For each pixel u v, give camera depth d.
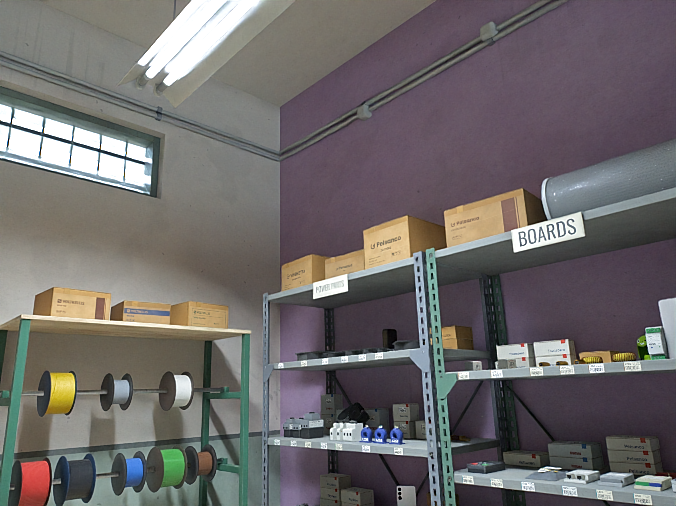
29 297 2.276
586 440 1.801
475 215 1.785
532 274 2.043
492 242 1.680
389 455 2.420
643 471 1.515
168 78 1.964
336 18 2.770
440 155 2.482
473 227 1.783
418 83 2.637
